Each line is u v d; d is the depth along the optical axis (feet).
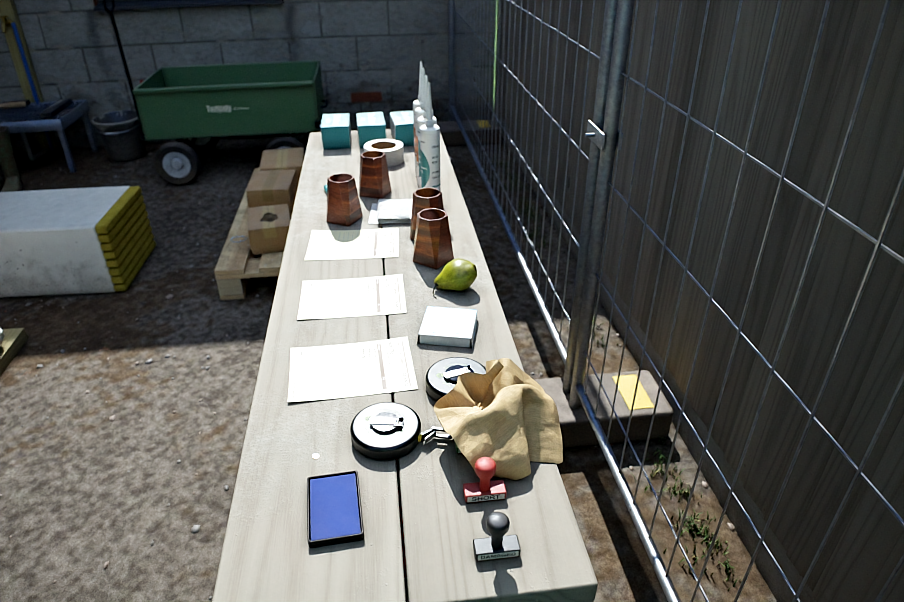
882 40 3.536
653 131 6.678
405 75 14.556
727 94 5.196
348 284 4.370
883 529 3.770
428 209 4.550
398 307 4.120
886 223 2.249
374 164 5.477
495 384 3.345
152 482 6.030
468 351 3.723
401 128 6.716
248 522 2.690
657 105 6.534
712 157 5.510
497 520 2.446
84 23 13.124
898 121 3.472
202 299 8.842
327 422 3.216
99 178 12.804
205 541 5.469
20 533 5.500
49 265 8.656
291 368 3.583
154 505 5.795
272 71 13.364
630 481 6.050
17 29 12.842
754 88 4.814
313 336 3.852
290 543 2.602
